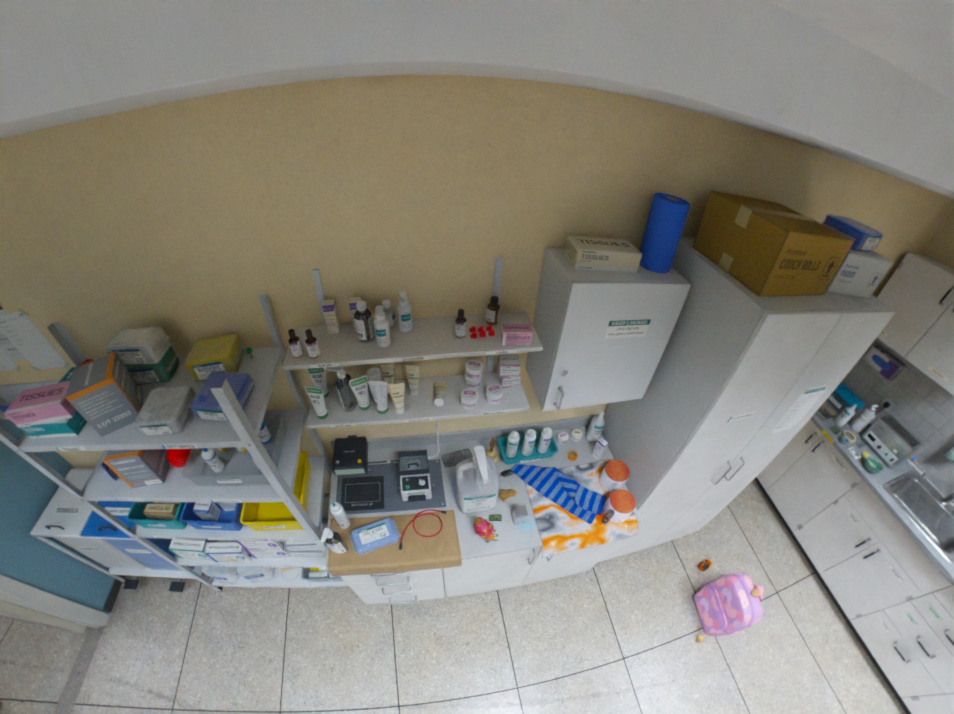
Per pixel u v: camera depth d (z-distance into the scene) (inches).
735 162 42.79
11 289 34.37
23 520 46.67
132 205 33.18
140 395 39.11
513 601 77.99
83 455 58.88
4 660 47.94
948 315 51.64
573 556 68.59
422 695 60.48
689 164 42.58
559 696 60.86
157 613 64.12
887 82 19.55
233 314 46.27
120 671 52.99
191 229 37.22
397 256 45.95
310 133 33.88
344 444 56.21
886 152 23.95
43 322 38.77
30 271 33.80
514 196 43.17
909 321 59.81
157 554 54.51
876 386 75.71
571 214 45.83
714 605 67.43
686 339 47.96
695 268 44.43
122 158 29.63
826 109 21.04
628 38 17.52
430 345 47.31
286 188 37.24
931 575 47.95
